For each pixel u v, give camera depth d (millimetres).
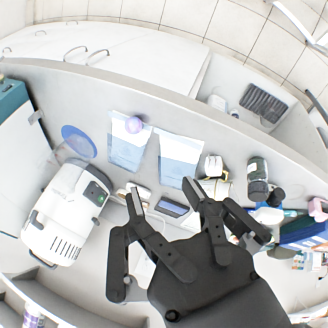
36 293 349
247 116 1001
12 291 366
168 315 70
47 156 525
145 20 796
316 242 343
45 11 727
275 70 789
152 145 366
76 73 266
